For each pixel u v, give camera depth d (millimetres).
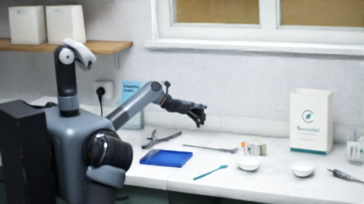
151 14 2765
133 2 2786
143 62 2844
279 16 2605
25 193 1812
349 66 2468
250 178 2255
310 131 2424
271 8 2594
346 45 2490
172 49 2768
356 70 2460
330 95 2387
